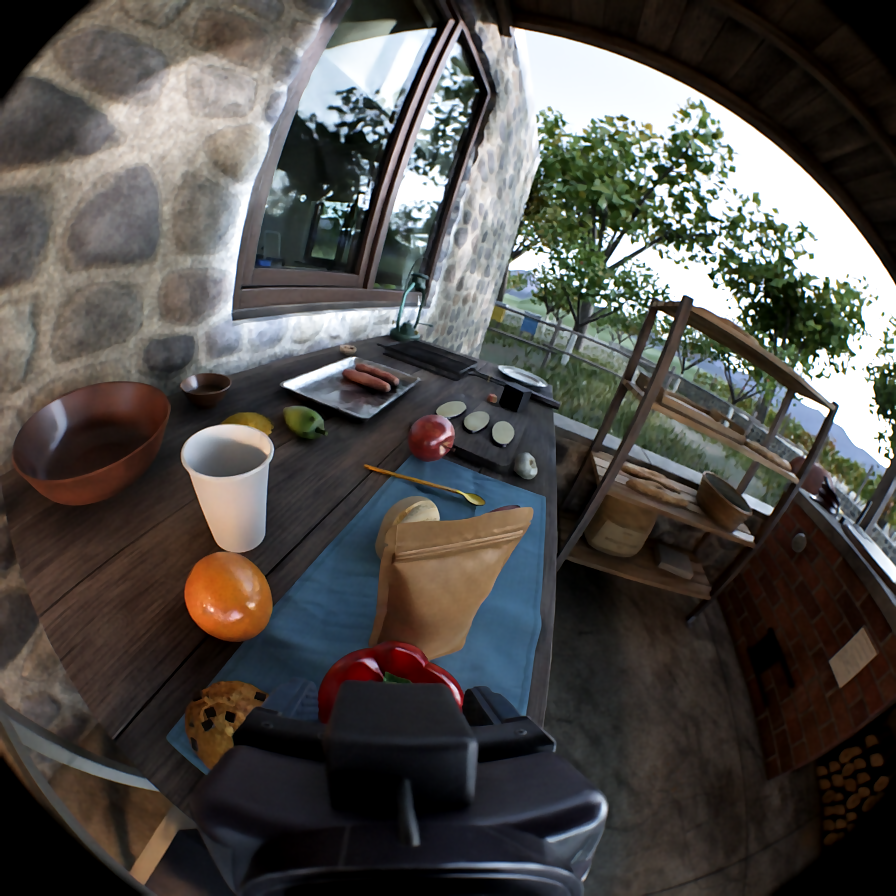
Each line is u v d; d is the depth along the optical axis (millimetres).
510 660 248
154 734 80
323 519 350
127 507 230
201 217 389
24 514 118
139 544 206
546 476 592
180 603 185
